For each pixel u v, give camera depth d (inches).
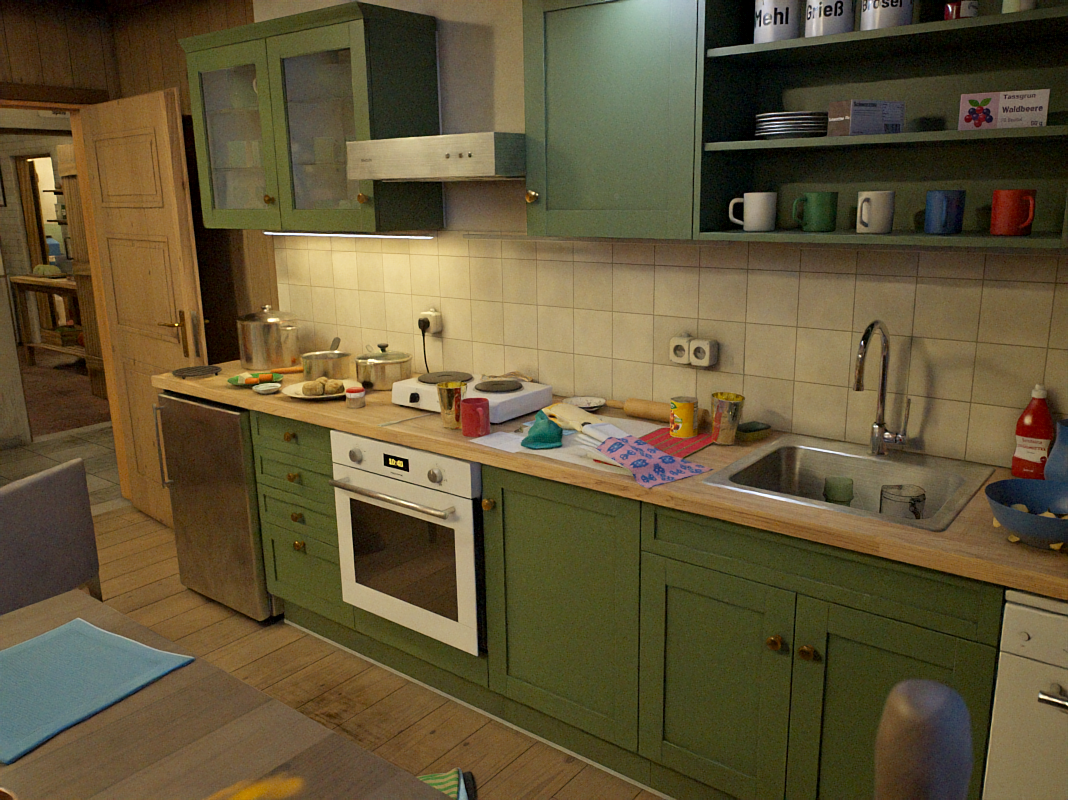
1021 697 64.71
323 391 117.43
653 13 83.49
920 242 72.49
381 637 112.81
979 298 82.13
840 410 92.52
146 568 150.91
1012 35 71.92
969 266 82.12
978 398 83.90
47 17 156.79
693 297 100.61
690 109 82.75
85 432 238.70
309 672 117.28
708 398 101.99
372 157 103.21
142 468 172.51
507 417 102.55
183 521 135.96
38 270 325.63
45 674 50.89
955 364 84.58
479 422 96.72
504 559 96.37
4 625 57.13
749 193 83.57
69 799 40.52
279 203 124.08
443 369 128.16
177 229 142.78
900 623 69.80
